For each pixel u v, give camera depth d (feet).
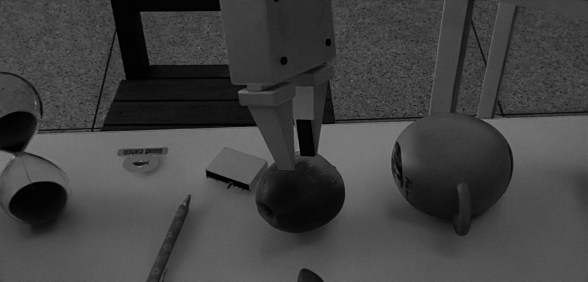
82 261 2.305
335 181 2.229
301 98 2.020
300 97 2.020
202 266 2.285
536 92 6.591
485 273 2.251
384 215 2.417
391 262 2.285
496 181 2.263
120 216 2.430
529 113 6.397
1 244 2.356
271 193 2.203
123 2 4.174
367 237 2.354
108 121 4.227
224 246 2.338
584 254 2.296
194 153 2.629
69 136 2.700
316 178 2.201
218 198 2.479
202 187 2.515
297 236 2.361
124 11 4.209
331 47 2.015
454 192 2.241
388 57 6.972
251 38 1.777
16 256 2.322
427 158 2.280
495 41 5.175
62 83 6.775
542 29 7.244
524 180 2.516
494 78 5.387
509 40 5.163
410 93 6.606
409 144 2.332
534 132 2.679
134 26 4.269
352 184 2.514
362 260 2.292
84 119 6.429
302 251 2.320
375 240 2.346
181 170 2.572
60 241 2.361
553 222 2.386
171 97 4.367
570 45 7.059
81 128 6.348
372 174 2.545
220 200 2.473
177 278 2.255
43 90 6.709
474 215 2.361
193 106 4.307
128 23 4.257
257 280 2.246
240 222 2.405
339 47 7.090
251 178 2.460
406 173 2.301
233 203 2.463
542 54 6.969
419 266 2.273
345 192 2.489
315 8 1.930
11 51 7.122
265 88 1.829
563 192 2.475
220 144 2.659
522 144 2.637
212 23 7.394
